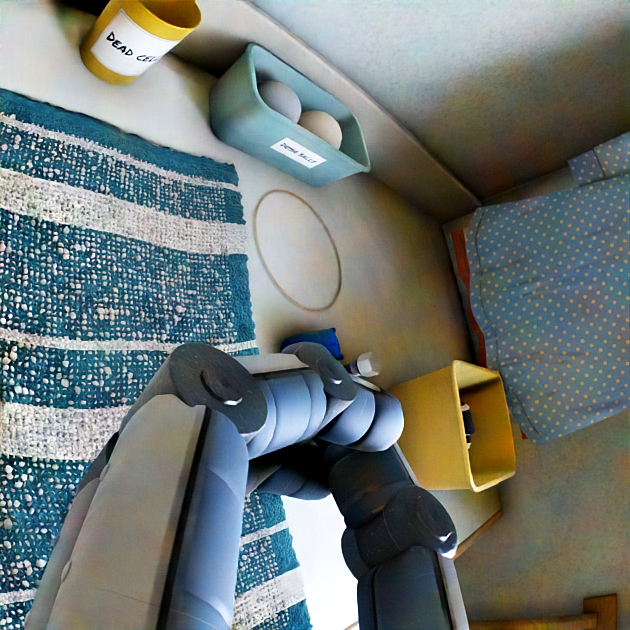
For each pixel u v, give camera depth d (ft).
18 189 0.870
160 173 1.229
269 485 0.289
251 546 1.107
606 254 1.962
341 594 1.328
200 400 0.168
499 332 2.287
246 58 1.351
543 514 2.518
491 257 2.354
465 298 3.050
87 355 0.922
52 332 0.867
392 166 2.384
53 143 0.966
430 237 2.906
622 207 1.920
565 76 1.795
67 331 0.901
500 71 1.777
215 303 1.277
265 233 1.559
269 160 1.653
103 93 1.142
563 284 2.088
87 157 1.042
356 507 0.278
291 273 1.611
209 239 1.316
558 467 2.512
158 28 0.995
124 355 0.994
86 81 1.100
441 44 1.609
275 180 1.699
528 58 1.687
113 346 0.975
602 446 2.356
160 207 1.205
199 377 0.178
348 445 0.288
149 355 1.054
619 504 2.222
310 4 1.366
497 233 2.345
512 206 2.338
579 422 2.001
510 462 2.051
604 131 2.252
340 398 0.250
